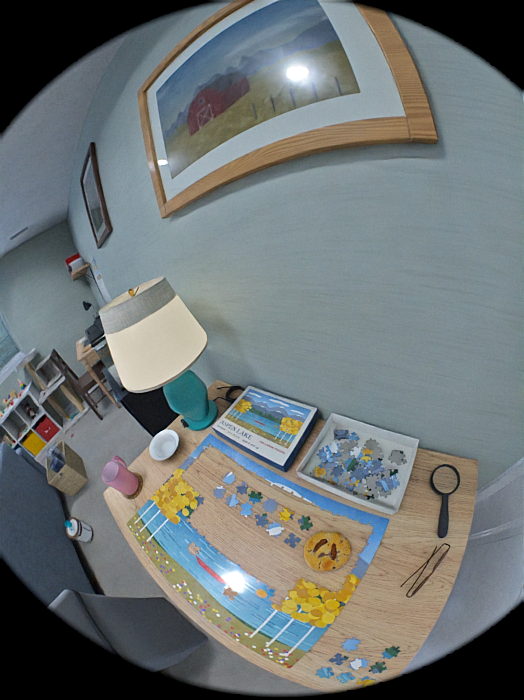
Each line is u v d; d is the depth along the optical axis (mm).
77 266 1297
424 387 347
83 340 1861
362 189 222
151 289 374
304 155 218
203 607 170
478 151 94
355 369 424
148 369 386
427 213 193
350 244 284
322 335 422
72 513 739
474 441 325
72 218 1165
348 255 297
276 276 397
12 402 956
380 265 278
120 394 875
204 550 298
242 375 715
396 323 316
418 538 242
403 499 330
